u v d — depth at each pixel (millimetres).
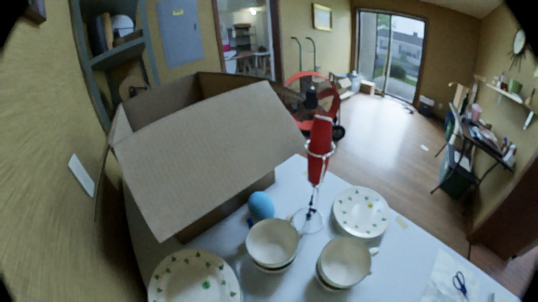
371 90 3256
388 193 1300
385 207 363
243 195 438
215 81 492
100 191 364
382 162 1611
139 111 490
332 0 2137
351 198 407
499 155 429
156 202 198
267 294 281
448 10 1006
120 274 242
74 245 147
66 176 203
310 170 287
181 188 218
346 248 277
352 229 337
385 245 322
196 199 223
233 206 429
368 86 3245
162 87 511
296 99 1868
